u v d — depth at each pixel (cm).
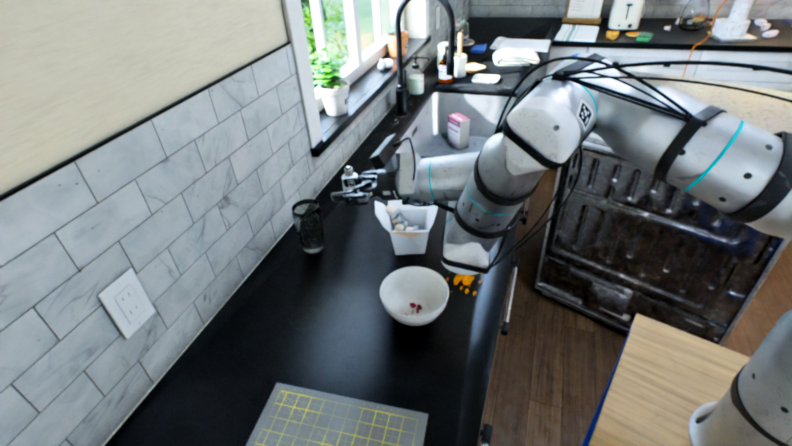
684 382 75.6
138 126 73.7
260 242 113.1
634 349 81.6
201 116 86.8
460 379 82.3
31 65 57.7
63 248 64.8
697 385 75.0
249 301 102.7
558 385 178.0
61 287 65.3
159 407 81.9
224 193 96.9
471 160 87.3
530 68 223.0
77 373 70.0
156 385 85.8
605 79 58.7
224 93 92.0
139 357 81.4
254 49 100.2
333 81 145.2
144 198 77.1
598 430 69.9
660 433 68.9
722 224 146.4
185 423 78.9
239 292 105.3
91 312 70.7
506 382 180.7
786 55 227.3
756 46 227.7
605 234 177.4
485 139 216.5
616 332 197.1
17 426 62.4
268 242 116.6
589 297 196.6
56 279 64.5
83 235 67.4
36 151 59.9
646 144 54.5
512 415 169.1
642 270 174.9
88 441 73.8
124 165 72.2
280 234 121.8
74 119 64.1
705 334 170.0
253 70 99.8
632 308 186.5
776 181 48.2
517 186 67.7
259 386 84.1
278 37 108.1
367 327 94.0
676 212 154.5
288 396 81.7
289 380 84.7
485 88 204.4
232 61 93.9
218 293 100.2
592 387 176.3
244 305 101.7
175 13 78.1
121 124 71.4
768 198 48.9
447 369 84.3
